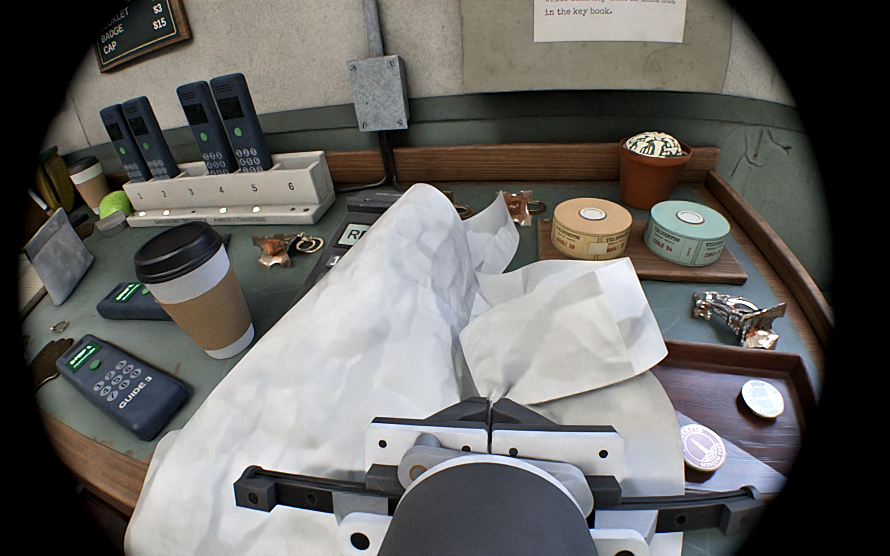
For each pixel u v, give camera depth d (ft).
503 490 0.252
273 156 1.597
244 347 0.975
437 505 0.247
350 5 1.388
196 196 1.675
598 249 1.041
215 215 1.622
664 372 0.761
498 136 1.611
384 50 1.479
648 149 1.219
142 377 0.844
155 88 1.782
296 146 1.852
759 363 0.711
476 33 1.152
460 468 0.289
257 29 1.510
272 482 0.387
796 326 0.815
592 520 0.330
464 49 1.192
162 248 0.782
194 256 0.766
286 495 0.387
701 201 1.359
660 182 1.242
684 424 0.660
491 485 0.258
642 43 1.054
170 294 0.772
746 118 1.292
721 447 0.588
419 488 0.290
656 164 1.194
